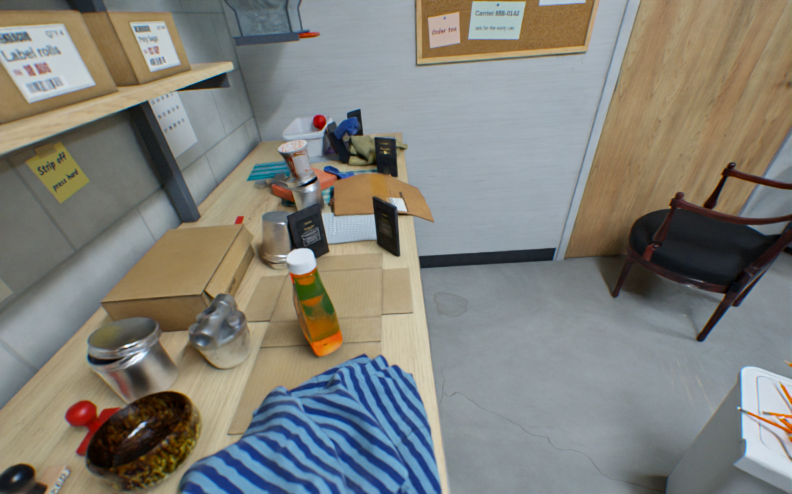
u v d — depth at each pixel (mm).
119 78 546
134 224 854
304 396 515
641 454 1234
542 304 1875
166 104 1001
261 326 650
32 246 614
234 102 1438
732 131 1719
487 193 1903
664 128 1705
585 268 2100
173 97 1036
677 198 1423
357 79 1554
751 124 1699
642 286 1939
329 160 1374
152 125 856
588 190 1903
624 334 1674
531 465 1228
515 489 1171
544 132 1707
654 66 1540
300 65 1518
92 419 465
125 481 389
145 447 462
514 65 1529
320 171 1195
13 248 584
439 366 1594
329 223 926
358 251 835
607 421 1337
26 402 547
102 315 705
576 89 1591
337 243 871
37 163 630
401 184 1096
